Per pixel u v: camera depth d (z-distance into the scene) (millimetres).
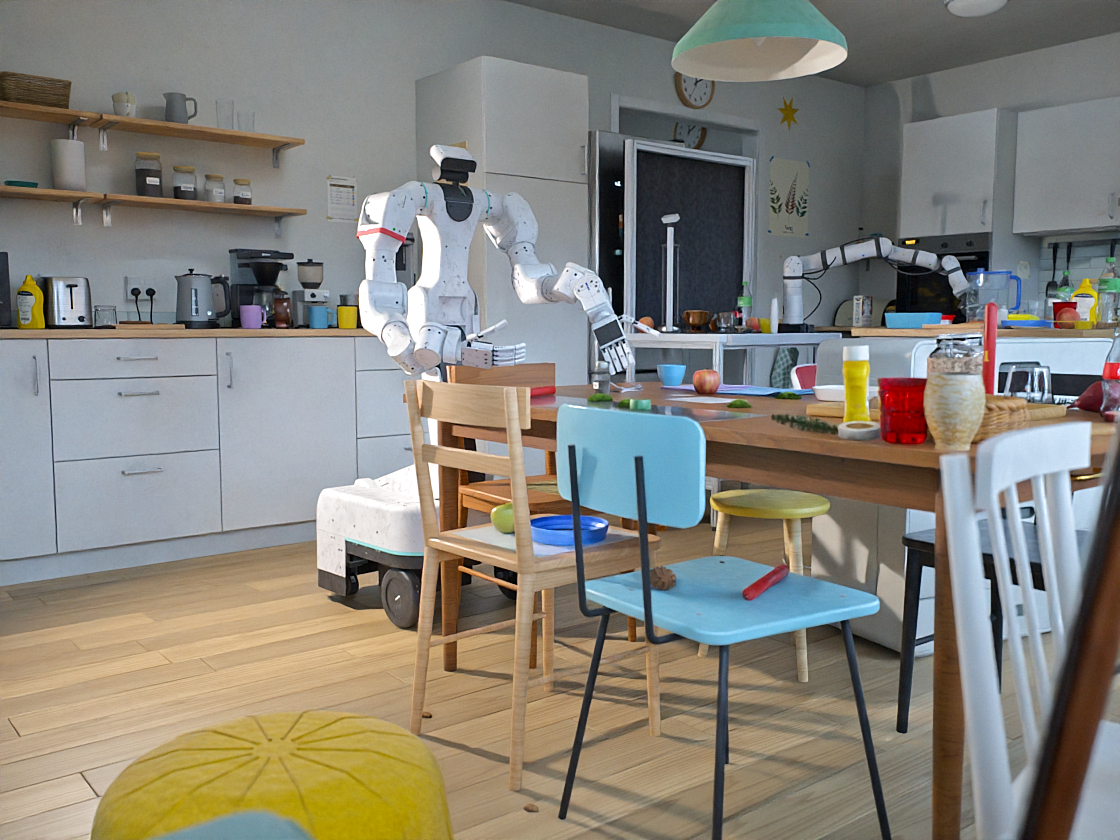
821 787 2019
